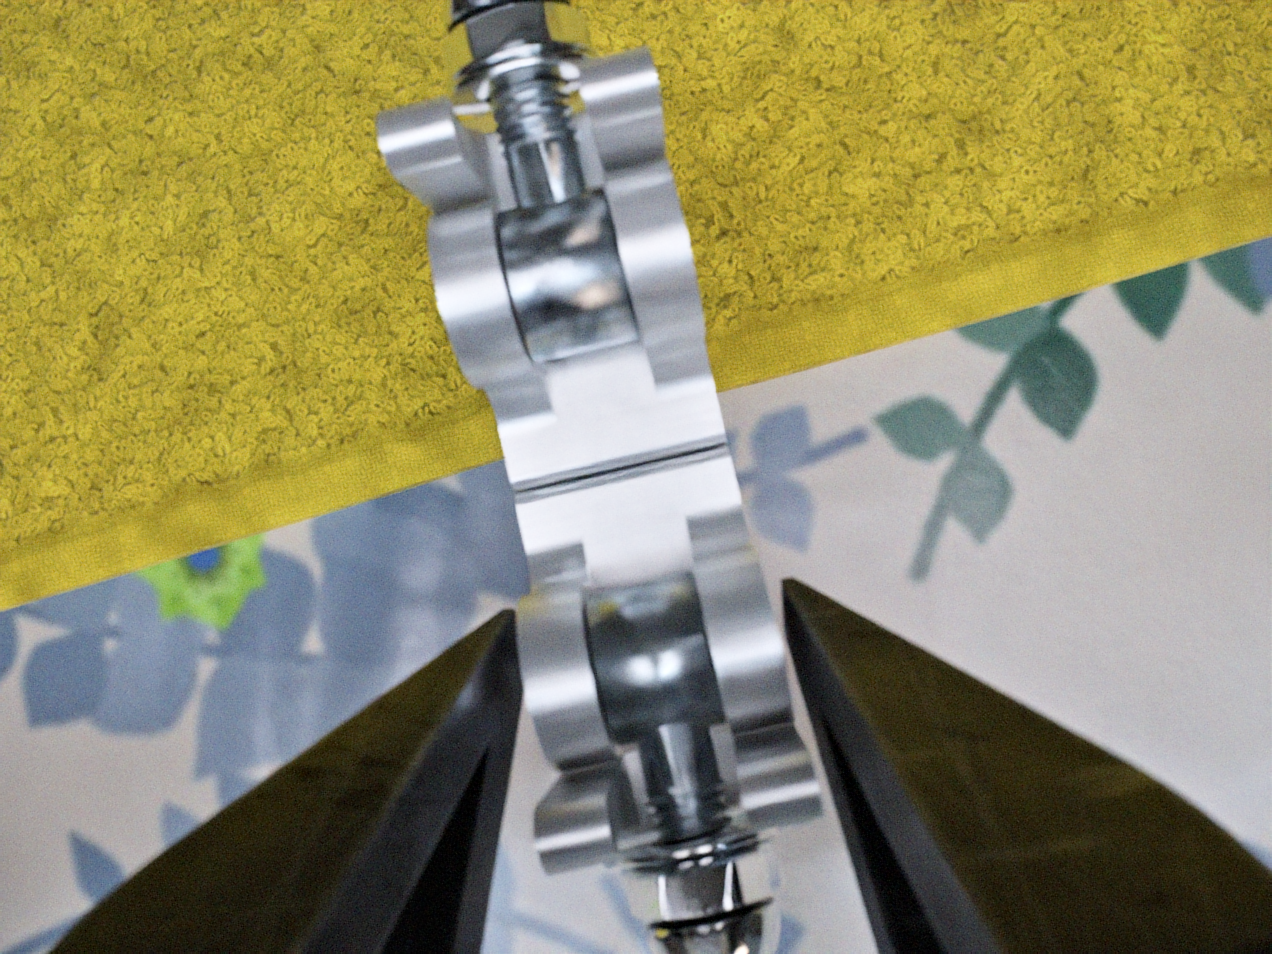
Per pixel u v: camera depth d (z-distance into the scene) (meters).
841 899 0.205
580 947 0.208
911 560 0.210
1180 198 0.210
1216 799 0.202
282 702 0.217
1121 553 0.208
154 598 0.221
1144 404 0.210
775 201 0.216
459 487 0.218
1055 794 0.080
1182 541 0.207
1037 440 0.211
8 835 0.218
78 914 0.215
